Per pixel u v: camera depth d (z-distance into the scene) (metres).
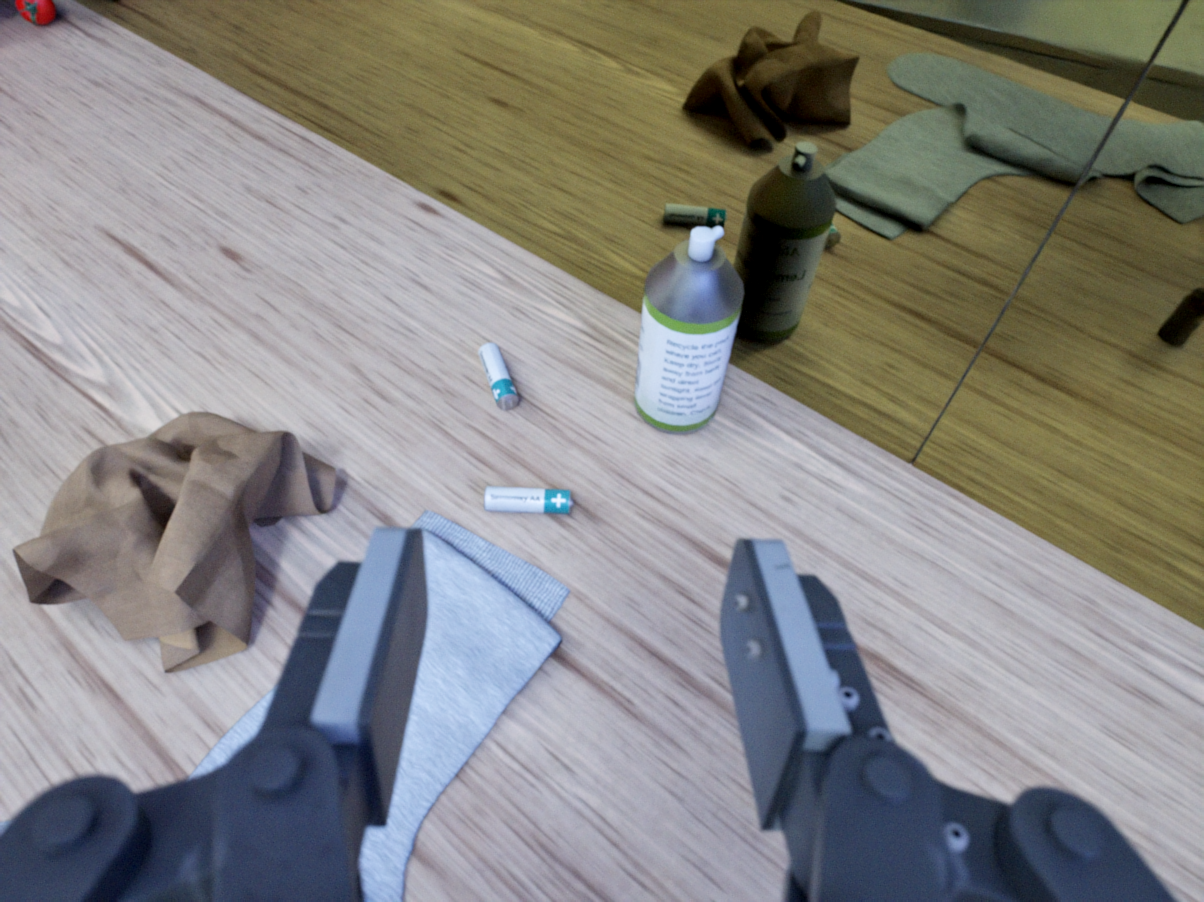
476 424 0.481
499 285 0.561
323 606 0.105
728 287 0.401
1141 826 0.348
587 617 0.404
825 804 0.080
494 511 0.437
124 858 0.072
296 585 0.410
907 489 0.460
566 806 0.347
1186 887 0.332
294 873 0.071
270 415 0.481
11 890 0.068
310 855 0.072
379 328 0.531
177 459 0.394
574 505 0.446
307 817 0.075
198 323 0.529
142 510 0.366
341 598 0.107
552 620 0.402
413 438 0.473
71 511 0.380
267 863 0.071
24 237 0.582
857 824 0.078
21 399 0.484
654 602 0.410
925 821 0.079
